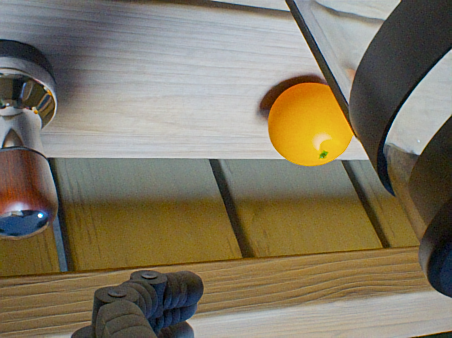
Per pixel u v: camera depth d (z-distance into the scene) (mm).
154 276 221
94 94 358
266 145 448
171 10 325
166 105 383
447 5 137
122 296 201
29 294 343
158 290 217
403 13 146
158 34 335
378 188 559
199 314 375
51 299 346
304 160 385
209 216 469
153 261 427
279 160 534
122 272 373
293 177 528
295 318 415
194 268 393
